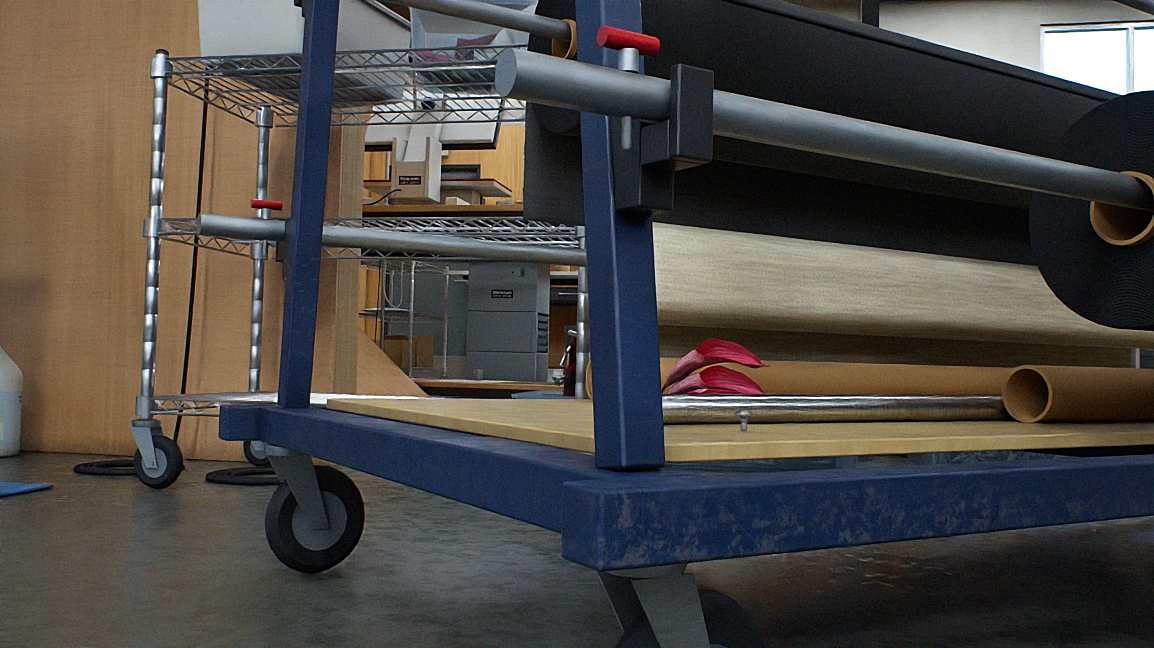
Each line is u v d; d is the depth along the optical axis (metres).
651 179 0.598
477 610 1.073
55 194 2.621
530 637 0.974
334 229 1.276
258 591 1.133
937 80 1.654
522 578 1.237
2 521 1.543
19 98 2.659
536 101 0.543
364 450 0.917
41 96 2.645
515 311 5.855
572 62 0.546
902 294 1.718
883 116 1.597
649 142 0.587
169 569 1.235
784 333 1.778
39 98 2.646
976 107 1.701
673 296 1.467
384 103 2.284
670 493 0.533
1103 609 1.151
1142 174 0.816
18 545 1.359
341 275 2.475
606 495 0.512
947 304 1.777
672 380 1.067
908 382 1.535
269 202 1.240
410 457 0.825
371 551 1.383
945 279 1.780
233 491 1.945
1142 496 0.760
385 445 0.874
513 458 0.676
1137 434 0.935
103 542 1.397
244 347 2.489
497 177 9.876
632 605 0.612
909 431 0.854
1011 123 1.750
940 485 0.643
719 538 0.549
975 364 2.044
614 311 0.605
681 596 0.584
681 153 0.565
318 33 1.175
